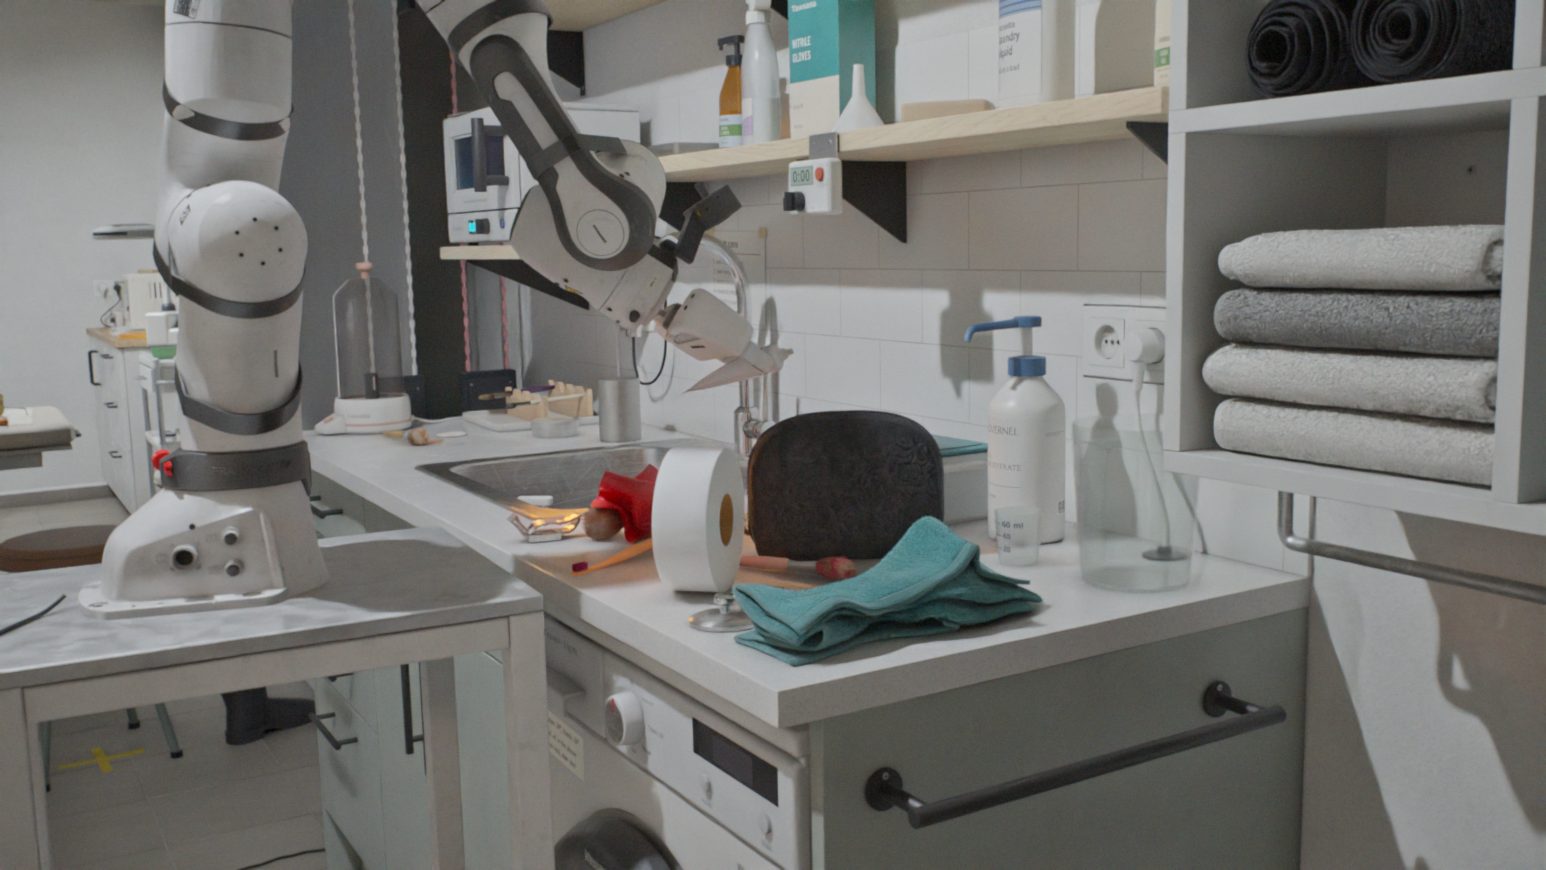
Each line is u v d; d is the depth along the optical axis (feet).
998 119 4.593
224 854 9.439
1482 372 3.074
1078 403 5.341
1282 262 3.487
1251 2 3.745
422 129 12.131
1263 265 3.540
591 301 5.021
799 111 6.247
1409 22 3.202
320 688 8.738
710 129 7.646
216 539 4.189
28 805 3.642
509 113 4.458
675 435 8.150
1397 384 3.242
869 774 3.645
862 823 3.650
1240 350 3.682
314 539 4.444
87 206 22.870
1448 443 3.174
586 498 7.529
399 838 7.361
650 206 4.604
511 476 7.303
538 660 4.272
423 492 6.407
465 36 4.461
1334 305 3.390
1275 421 3.568
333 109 11.359
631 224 4.539
